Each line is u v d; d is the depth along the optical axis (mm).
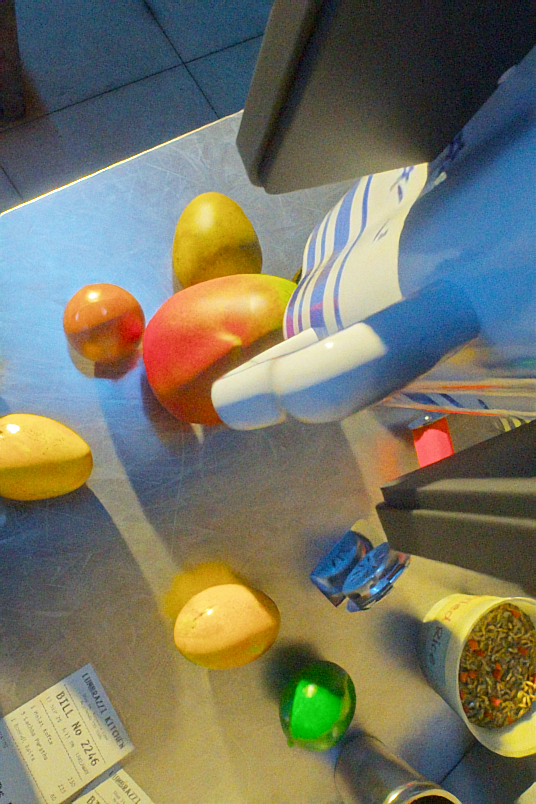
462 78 52
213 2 1457
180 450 403
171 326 311
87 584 370
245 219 383
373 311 79
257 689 395
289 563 416
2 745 339
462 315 55
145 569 383
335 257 105
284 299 294
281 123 51
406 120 57
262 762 388
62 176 1262
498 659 409
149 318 410
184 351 307
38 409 376
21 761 341
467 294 55
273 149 55
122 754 359
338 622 421
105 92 1326
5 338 376
